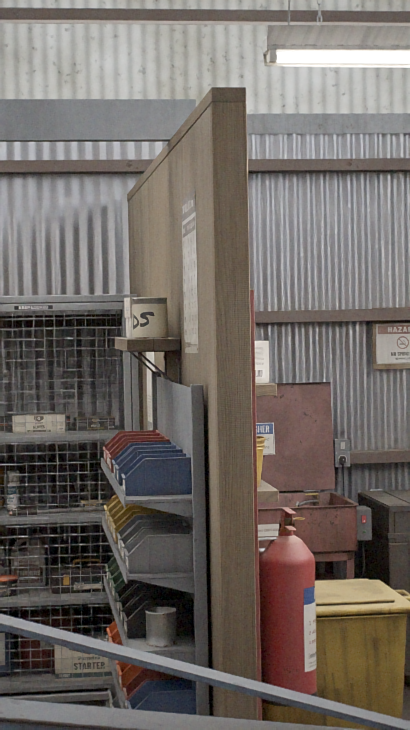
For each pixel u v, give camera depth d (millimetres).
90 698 6901
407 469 7911
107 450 5602
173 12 7579
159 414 5727
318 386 7712
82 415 7687
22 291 7629
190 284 4835
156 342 5144
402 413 7905
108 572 5591
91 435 6916
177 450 4894
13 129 5309
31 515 6855
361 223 7841
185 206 4929
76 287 7655
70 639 1273
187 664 1312
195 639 4487
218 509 4246
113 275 7680
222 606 4244
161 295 5862
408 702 6871
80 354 7676
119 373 7695
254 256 7768
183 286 5045
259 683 1321
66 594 7048
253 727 1313
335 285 7831
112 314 7580
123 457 5017
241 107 4212
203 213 4462
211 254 4296
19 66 7600
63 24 7622
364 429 7874
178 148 5117
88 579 7086
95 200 7664
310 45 4370
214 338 4249
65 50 7623
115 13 7540
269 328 7789
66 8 7507
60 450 7668
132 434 5614
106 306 6861
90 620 7608
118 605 5047
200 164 4508
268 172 7751
